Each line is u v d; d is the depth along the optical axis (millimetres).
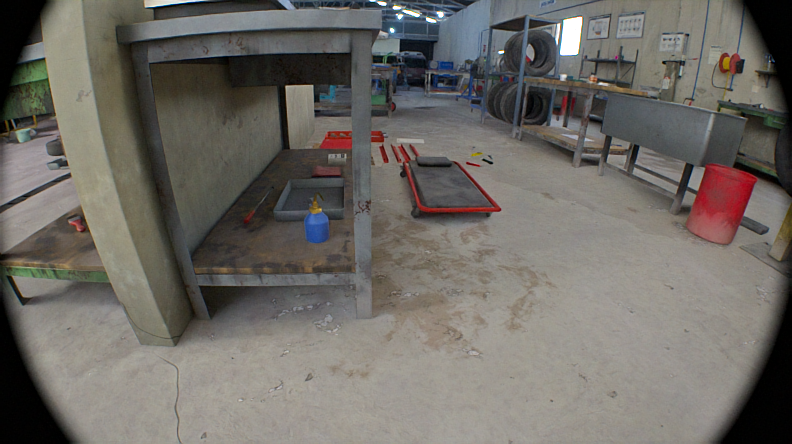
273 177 1588
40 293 900
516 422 647
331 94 6343
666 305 997
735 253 1322
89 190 591
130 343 781
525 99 3532
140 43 590
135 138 664
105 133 560
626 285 1122
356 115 720
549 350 847
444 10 16884
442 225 1584
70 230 978
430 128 4273
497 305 1036
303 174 1642
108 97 560
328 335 896
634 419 617
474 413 675
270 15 594
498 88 4459
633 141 2094
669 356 782
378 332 917
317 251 955
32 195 1780
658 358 781
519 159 2889
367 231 843
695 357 763
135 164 668
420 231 1519
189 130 929
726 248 1374
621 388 705
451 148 3184
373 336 901
